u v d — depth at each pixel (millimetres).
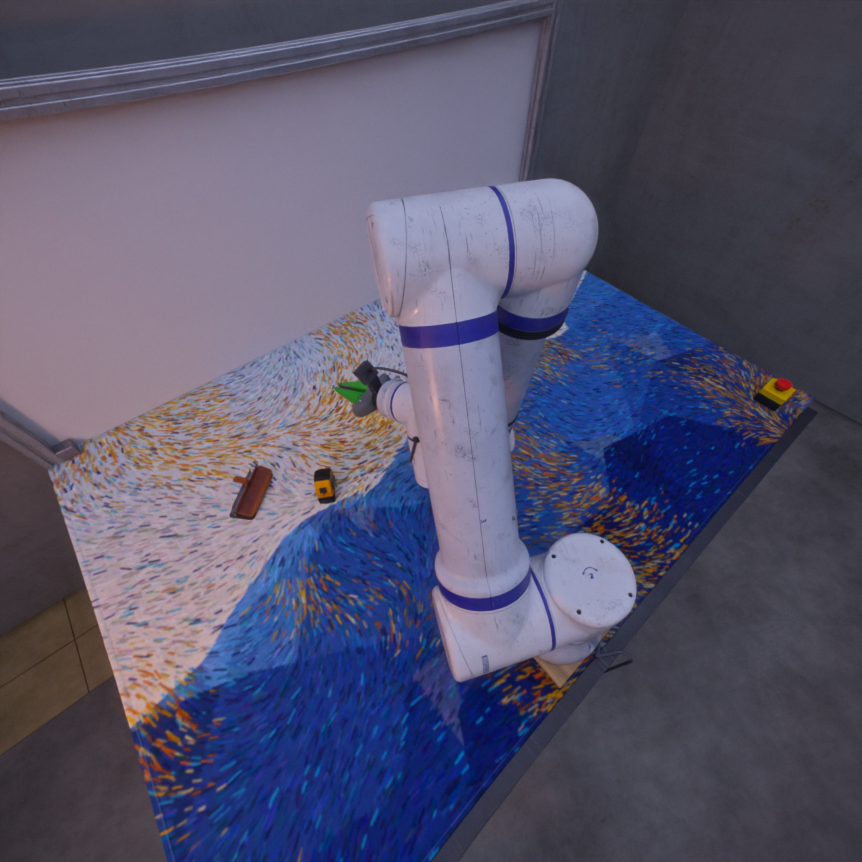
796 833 1306
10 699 1480
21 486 1298
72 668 1531
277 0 998
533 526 1071
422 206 459
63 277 952
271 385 1349
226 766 784
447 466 567
